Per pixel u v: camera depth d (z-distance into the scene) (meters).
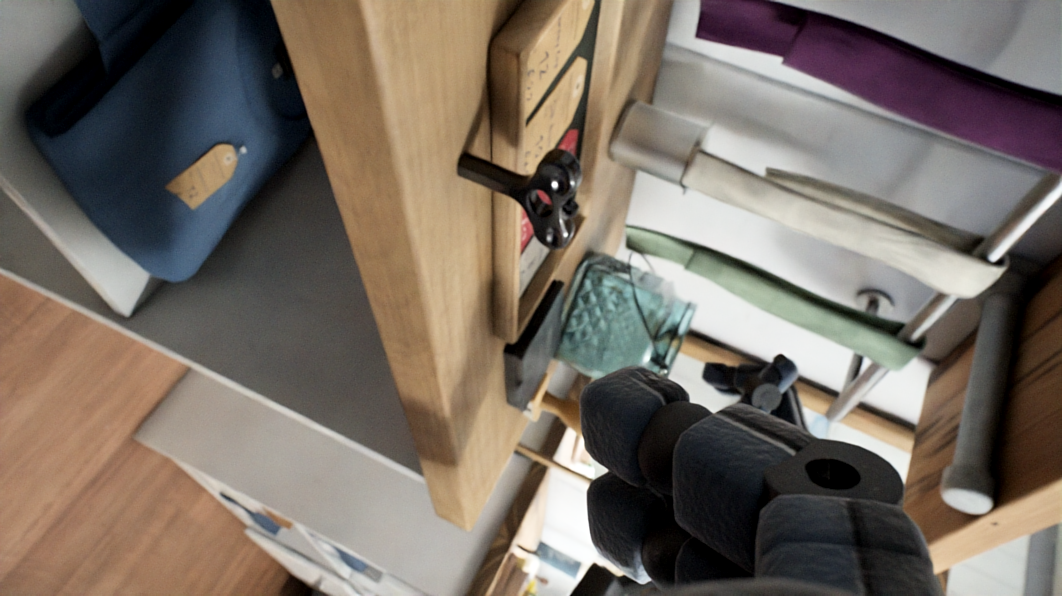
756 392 0.430
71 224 0.677
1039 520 0.540
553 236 0.326
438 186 0.308
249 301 0.809
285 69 0.778
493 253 0.414
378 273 0.350
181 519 1.968
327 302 0.813
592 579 0.412
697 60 0.648
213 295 0.811
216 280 0.821
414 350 0.407
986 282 0.509
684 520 0.107
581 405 0.124
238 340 0.784
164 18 0.636
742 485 0.096
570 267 0.650
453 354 0.424
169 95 0.648
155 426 1.660
